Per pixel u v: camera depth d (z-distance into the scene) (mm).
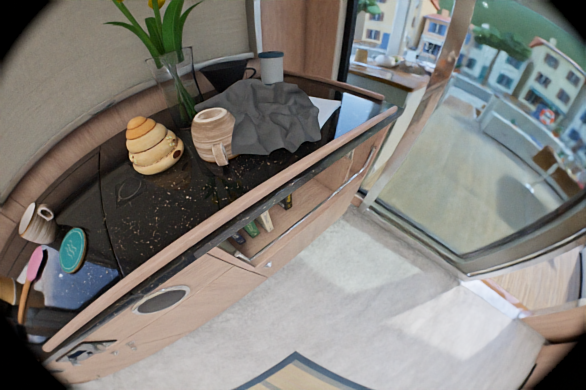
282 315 748
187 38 304
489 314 583
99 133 314
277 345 630
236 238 476
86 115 236
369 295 815
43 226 116
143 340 254
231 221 206
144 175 252
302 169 253
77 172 258
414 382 380
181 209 213
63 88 145
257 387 428
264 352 596
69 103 183
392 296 800
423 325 653
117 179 245
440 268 883
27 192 155
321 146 299
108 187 232
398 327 670
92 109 242
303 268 927
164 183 241
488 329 503
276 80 449
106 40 153
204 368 476
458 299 722
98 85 223
